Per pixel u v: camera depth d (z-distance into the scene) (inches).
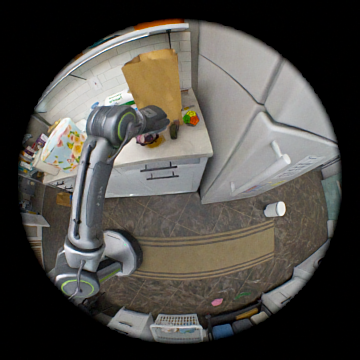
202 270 40.01
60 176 19.27
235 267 38.63
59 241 45.16
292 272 29.63
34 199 60.29
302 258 31.05
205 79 15.72
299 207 42.85
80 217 4.63
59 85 11.01
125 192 42.76
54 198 57.27
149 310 31.81
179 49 13.16
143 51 12.56
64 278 2.78
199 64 15.69
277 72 2.86
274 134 6.03
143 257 43.52
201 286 37.00
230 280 36.48
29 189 54.75
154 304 33.62
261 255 38.52
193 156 18.18
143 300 34.52
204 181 36.71
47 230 47.82
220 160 18.46
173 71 9.39
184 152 17.78
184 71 19.47
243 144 9.99
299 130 5.26
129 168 22.98
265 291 29.57
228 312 28.23
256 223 44.65
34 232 38.42
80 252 4.34
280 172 15.03
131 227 48.61
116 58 12.36
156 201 51.87
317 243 30.87
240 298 31.09
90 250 4.86
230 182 18.29
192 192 52.06
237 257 40.31
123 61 13.76
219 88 11.59
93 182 5.10
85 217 4.84
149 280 39.33
